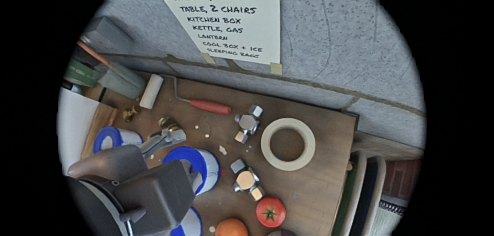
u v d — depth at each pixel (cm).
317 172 33.6
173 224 5.5
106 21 25.3
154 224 5.5
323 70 24.3
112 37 27.7
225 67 33.7
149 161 42.9
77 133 40.1
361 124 40.0
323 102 35.3
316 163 34.1
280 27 18.8
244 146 38.2
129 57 43.6
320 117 35.9
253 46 23.7
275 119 38.1
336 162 33.2
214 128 40.9
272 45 22.2
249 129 35.3
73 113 37.8
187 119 43.1
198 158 31.4
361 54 18.2
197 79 46.0
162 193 5.5
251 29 20.3
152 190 5.4
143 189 5.4
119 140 36.6
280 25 18.5
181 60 36.5
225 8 18.0
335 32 16.7
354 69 21.4
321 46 19.6
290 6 15.5
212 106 39.4
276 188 34.7
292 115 37.4
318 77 26.6
